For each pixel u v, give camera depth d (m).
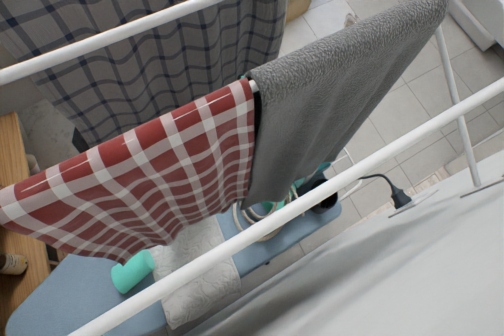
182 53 0.452
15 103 1.397
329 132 0.412
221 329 0.670
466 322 0.121
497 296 0.126
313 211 0.915
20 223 0.211
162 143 0.230
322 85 0.282
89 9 0.314
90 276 0.839
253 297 1.041
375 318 0.182
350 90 0.330
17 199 0.205
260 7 0.452
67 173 0.213
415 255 0.264
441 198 0.515
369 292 0.242
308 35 2.344
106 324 0.182
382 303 0.199
